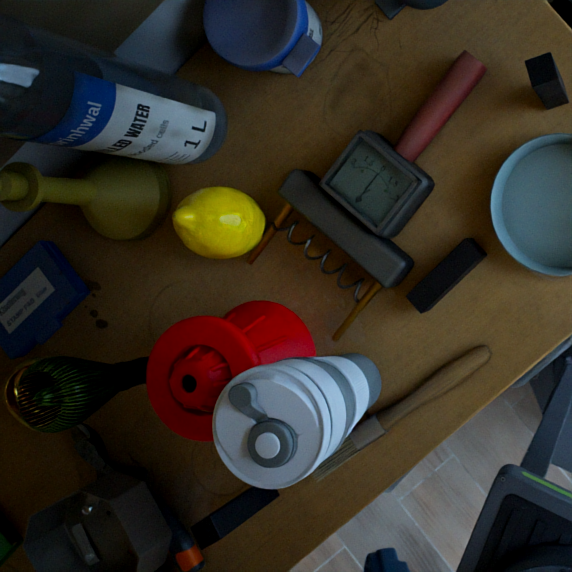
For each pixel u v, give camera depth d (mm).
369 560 208
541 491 444
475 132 500
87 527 527
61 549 518
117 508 485
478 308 501
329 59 517
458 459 1397
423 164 506
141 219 525
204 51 534
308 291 522
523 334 495
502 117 496
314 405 390
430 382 495
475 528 452
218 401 398
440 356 506
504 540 446
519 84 494
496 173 497
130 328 547
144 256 545
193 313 538
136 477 529
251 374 396
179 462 541
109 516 524
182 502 541
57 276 542
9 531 565
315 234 521
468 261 479
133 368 489
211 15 473
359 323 516
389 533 1422
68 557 520
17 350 548
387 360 512
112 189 506
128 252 547
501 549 446
